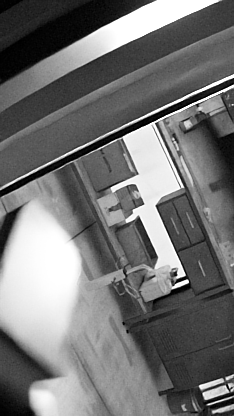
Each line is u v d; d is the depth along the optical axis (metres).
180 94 0.510
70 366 2.043
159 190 3.734
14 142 0.557
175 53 0.470
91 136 0.542
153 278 3.109
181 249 2.817
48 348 0.075
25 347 0.069
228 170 0.061
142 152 3.711
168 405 3.141
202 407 3.171
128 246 3.044
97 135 0.541
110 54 0.482
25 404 0.064
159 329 2.931
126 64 0.480
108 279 2.582
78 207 3.156
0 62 0.277
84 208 3.274
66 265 0.098
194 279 2.818
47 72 0.301
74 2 0.531
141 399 2.697
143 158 3.718
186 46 0.460
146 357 3.160
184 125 3.057
